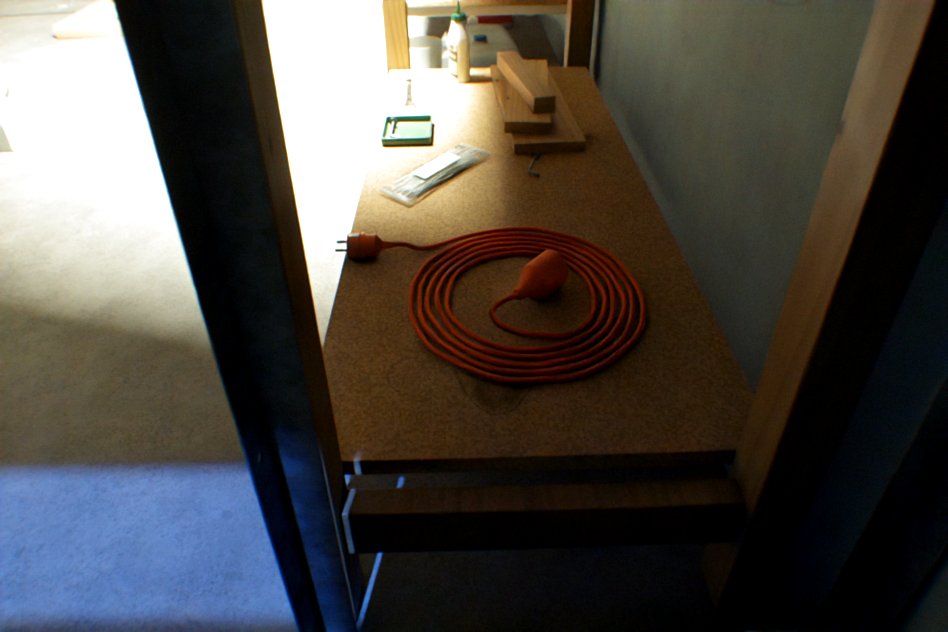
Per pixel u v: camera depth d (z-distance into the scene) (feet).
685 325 2.640
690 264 3.226
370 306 2.769
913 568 1.586
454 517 2.051
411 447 2.158
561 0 5.479
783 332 1.785
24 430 3.053
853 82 1.432
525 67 4.516
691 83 3.147
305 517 1.539
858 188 1.425
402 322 2.681
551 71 5.195
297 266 1.579
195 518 2.662
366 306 2.770
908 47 1.248
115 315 3.756
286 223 1.486
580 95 4.753
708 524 2.102
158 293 3.923
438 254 3.043
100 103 6.587
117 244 4.382
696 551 2.515
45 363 3.431
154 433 3.032
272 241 1.118
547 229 3.206
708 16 2.905
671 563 2.477
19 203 4.886
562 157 3.912
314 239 4.387
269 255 1.134
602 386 2.371
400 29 5.099
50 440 3.003
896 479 1.510
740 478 2.084
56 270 4.142
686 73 3.213
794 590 2.231
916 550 1.574
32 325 3.692
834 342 1.619
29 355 3.484
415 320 2.654
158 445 2.974
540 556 2.511
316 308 3.781
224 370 1.148
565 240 3.129
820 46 2.002
